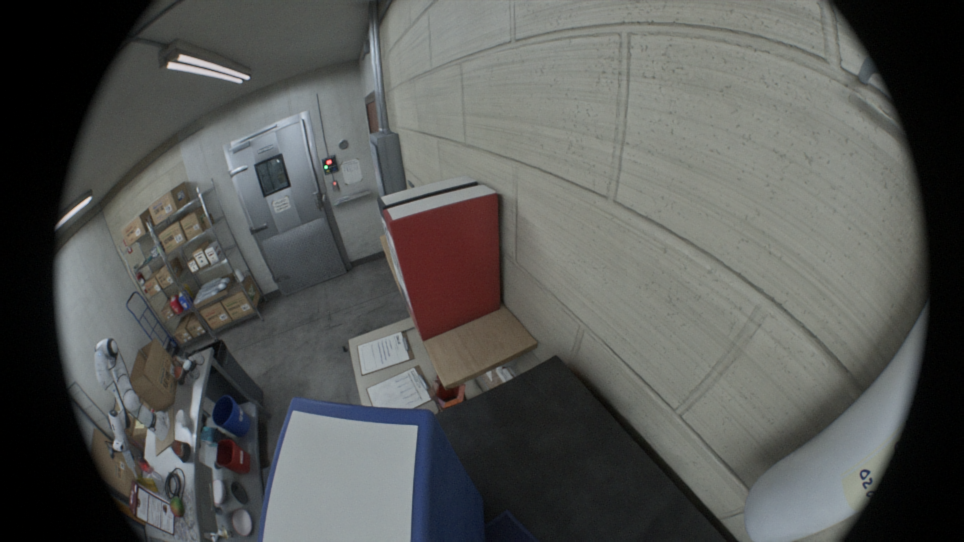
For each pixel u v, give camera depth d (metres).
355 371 1.329
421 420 0.083
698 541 0.160
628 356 0.339
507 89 0.371
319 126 2.304
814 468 0.053
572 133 0.300
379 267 3.425
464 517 0.115
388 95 1.160
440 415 0.367
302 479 0.059
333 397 1.932
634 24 0.157
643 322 0.300
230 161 1.817
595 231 0.330
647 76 0.180
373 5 0.756
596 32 0.196
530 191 0.427
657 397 0.302
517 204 0.475
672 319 0.258
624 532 0.207
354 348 1.456
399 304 2.855
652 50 0.160
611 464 0.289
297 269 2.922
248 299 2.387
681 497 0.224
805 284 0.112
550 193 0.384
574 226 0.363
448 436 0.340
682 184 0.201
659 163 0.215
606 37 0.191
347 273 3.350
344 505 0.056
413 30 0.603
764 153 0.118
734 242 0.170
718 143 0.152
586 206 0.329
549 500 0.261
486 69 0.394
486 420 0.360
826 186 0.076
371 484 0.063
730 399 0.196
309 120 2.195
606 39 0.192
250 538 0.646
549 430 0.342
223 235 2.202
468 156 0.583
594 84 0.237
